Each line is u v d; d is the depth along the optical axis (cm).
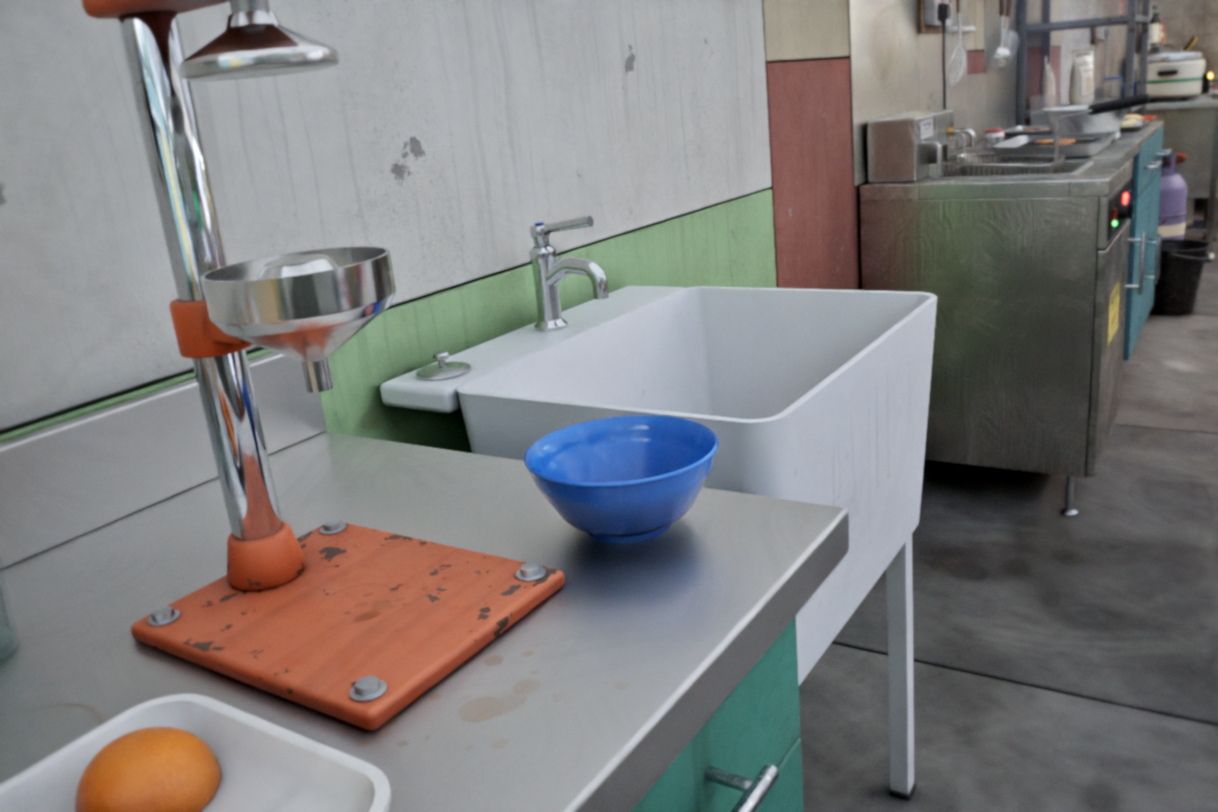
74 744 52.6
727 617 63.5
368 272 57.9
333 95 111.9
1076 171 238.8
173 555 81.2
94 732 53.6
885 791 163.7
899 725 157.0
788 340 151.2
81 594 75.7
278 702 58.9
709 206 192.7
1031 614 211.1
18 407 85.7
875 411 118.3
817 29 226.5
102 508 88.6
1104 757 165.6
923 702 185.8
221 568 77.9
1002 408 252.7
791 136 219.2
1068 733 172.6
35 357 86.6
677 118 176.8
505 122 137.5
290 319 55.8
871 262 259.8
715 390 160.4
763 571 68.9
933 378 260.3
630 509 71.2
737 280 202.7
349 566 72.8
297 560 71.8
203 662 62.9
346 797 48.4
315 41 55.9
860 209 257.1
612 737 52.7
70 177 87.7
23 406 86.0
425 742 53.8
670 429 82.2
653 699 55.7
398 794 49.8
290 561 71.2
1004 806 157.2
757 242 209.1
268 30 54.6
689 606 65.3
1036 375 245.6
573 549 75.2
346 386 117.5
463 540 78.7
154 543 84.0
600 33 154.7
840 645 207.5
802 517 76.7
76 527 86.7
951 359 256.1
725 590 66.9
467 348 135.1
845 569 117.3
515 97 138.8
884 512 128.1
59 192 87.0
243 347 66.6
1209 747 164.8
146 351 95.6
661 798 61.7
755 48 200.6
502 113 136.8
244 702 59.2
